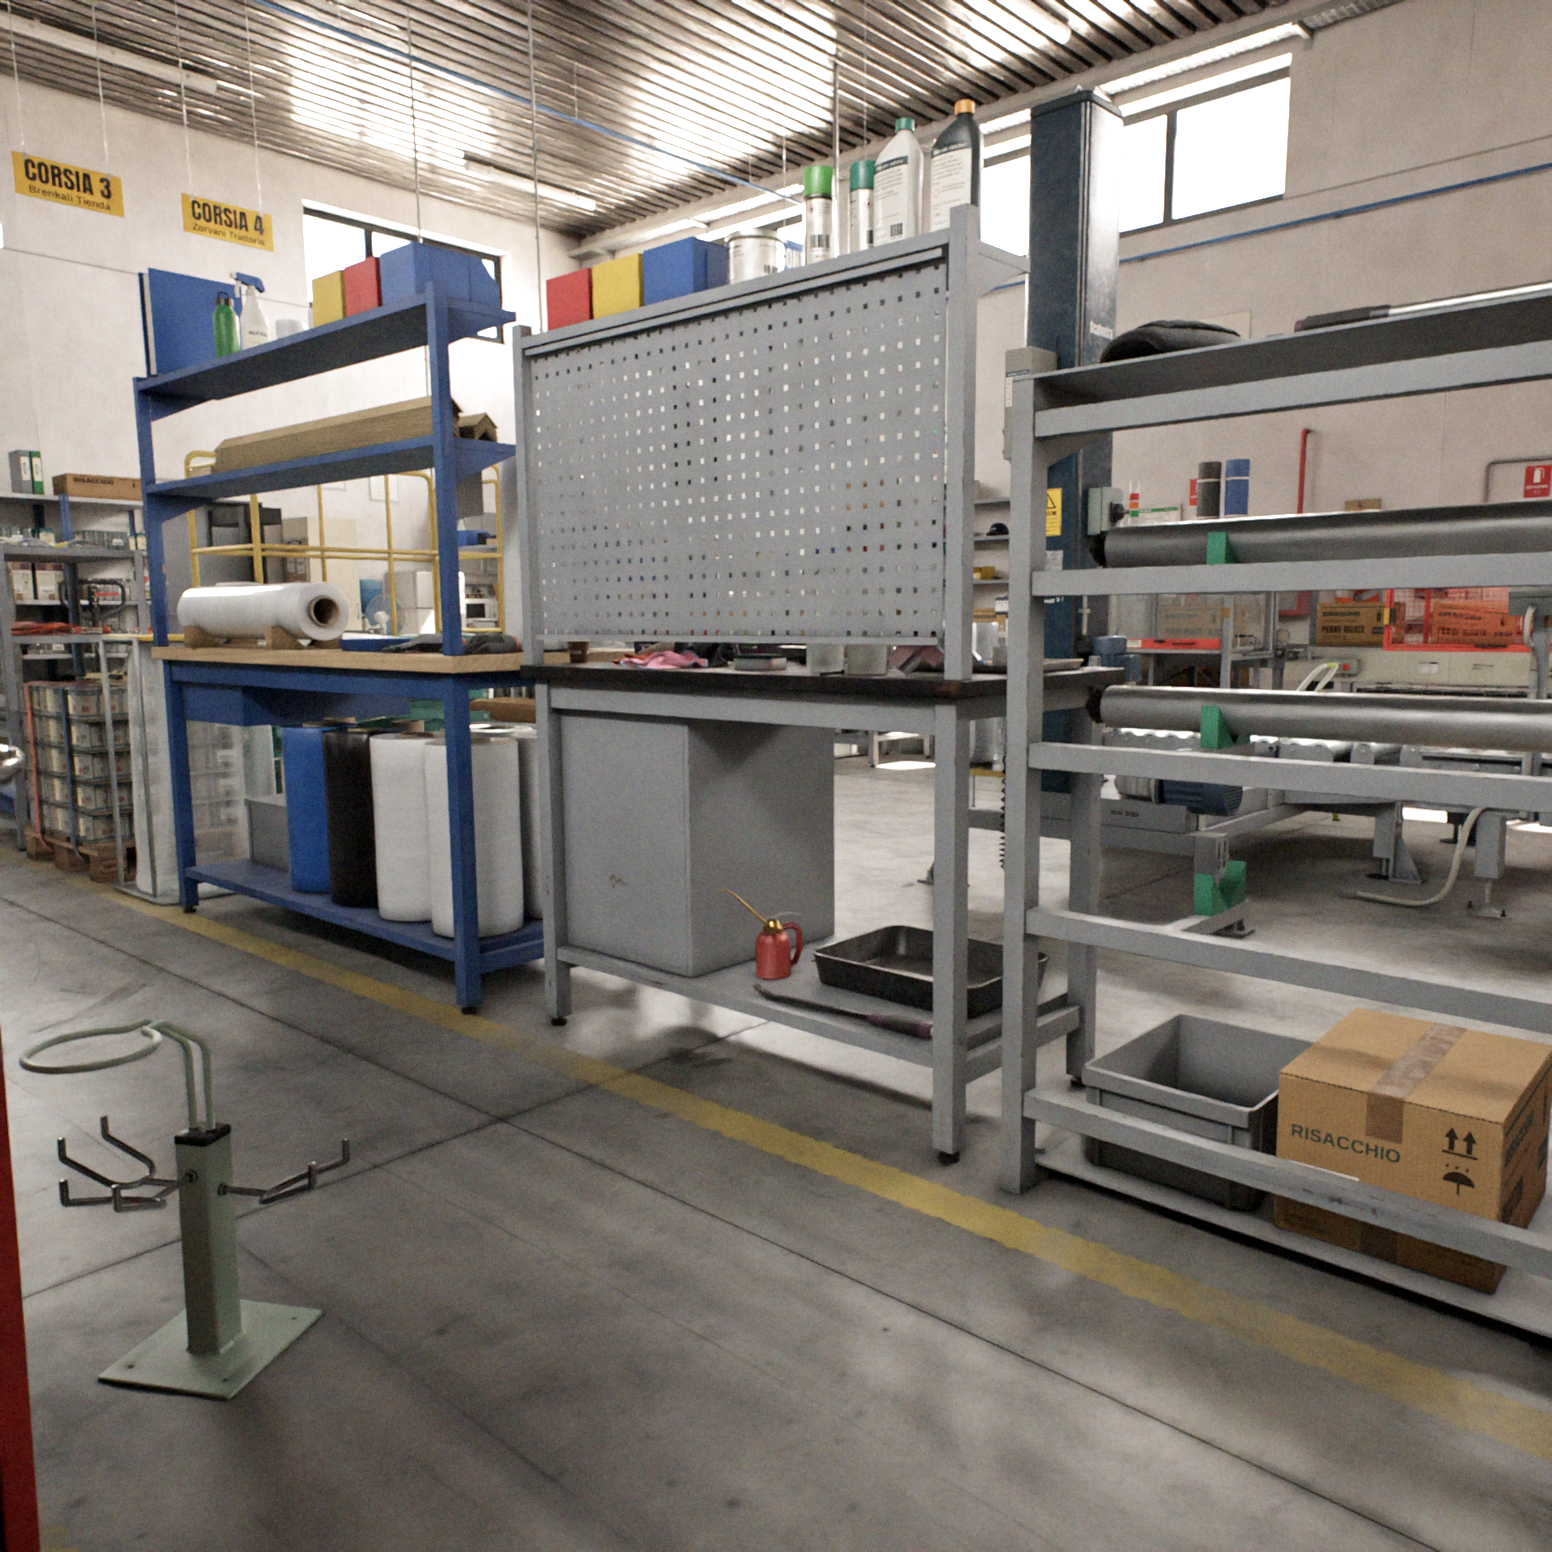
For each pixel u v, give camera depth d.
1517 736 1.763
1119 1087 2.084
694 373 2.472
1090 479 4.065
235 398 11.741
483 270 3.053
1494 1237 1.638
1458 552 1.803
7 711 5.304
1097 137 3.918
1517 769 3.959
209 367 3.642
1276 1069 2.295
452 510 2.932
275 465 3.440
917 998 2.488
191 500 4.131
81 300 10.733
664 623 2.605
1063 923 2.021
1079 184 3.907
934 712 2.174
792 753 2.899
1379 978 1.700
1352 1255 1.841
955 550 2.082
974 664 2.279
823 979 2.658
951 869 2.172
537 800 3.371
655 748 2.718
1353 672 6.920
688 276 2.497
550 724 2.916
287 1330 1.741
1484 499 8.542
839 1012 2.449
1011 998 2.097
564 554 2.805
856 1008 2.503
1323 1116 1.859
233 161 11.575
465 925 3.075
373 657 3.188
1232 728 2.041
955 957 2.192
